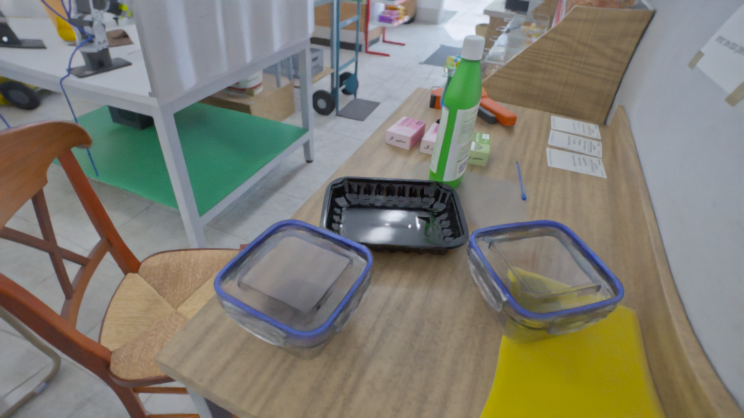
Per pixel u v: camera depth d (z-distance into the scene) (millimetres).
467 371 442
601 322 496
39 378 1280
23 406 1220
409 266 572
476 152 795
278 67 2691
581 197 730
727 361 385
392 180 687
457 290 538
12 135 768
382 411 403
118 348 884
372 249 581
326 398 413
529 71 1155
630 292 542
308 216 658
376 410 404
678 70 694
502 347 465
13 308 675
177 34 1217
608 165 832
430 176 721
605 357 455
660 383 425
